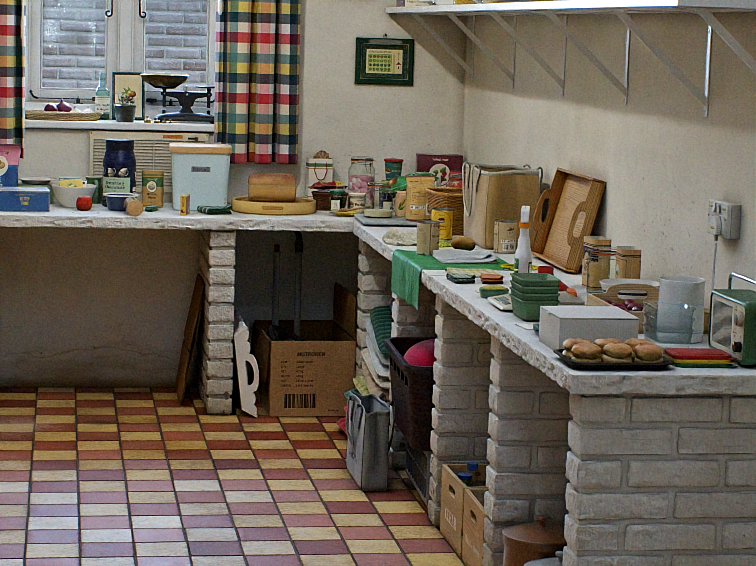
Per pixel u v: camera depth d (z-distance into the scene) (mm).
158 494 6217
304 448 6968
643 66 5586
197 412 7552
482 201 6601
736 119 4809
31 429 7141
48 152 7850
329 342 7511
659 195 5424
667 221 5350
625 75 5750
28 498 6124
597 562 4295
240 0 7747
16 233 7871
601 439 4257
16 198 7357
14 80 7737
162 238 7970
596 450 4260
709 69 5007
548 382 5073
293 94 7858
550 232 6387
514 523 5118
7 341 7925
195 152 7578
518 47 7126
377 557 5554
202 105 8172
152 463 6652
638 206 5621
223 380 7491
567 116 6423
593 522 4290
